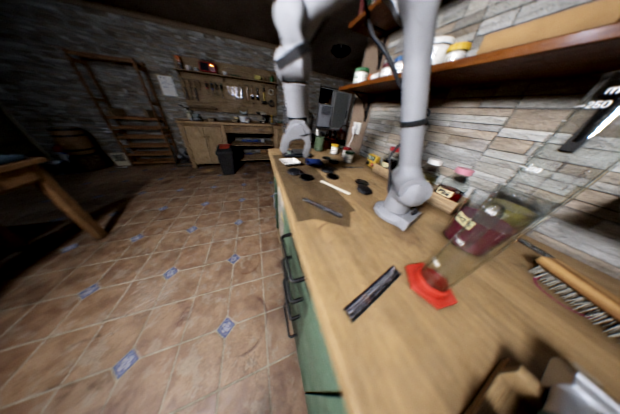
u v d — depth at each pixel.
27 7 1.446
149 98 2.041
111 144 2.311
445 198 0.405
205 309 0.790
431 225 0.349
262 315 0.797
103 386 0.525
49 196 0.850
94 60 1.806
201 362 0.615
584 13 0.198
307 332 0.327
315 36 0.288
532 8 0.309
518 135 0.351
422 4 0.178
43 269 0.857
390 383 0.126
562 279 0.205
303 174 0.550
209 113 2.598
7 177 0.679
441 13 0.469
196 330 0.707
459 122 0.464
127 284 0.848
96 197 1.550
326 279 0.210
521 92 0.340
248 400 0.541
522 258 0.275
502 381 0.123
